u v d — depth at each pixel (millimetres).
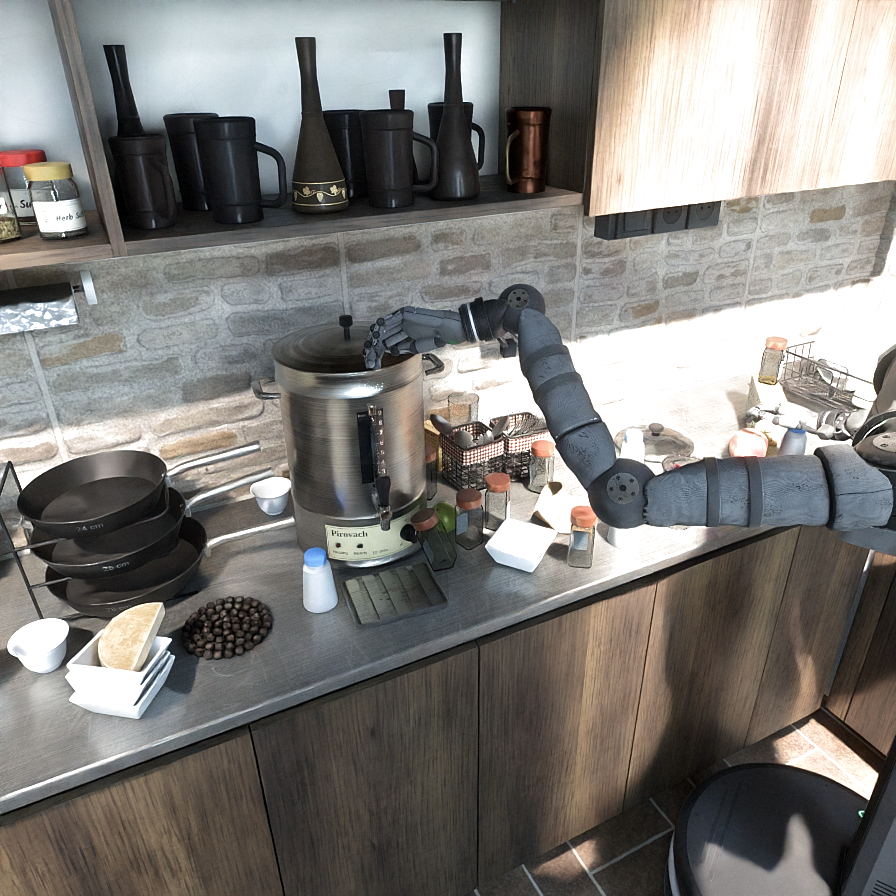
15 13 1091
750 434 1677
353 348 1246
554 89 1319
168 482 1268
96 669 1012
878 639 1868
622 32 1192
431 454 1543
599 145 1261
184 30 1196
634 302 1900
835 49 1407
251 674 1148
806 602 1769
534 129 1267
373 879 1444
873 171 1600
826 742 2087
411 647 1195
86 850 1085
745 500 887
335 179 1158
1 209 992
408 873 1490
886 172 1620
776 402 1737
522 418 1730
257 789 1193
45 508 1264
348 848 1366
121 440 1444
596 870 1769
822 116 1465
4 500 1396
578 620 1391
